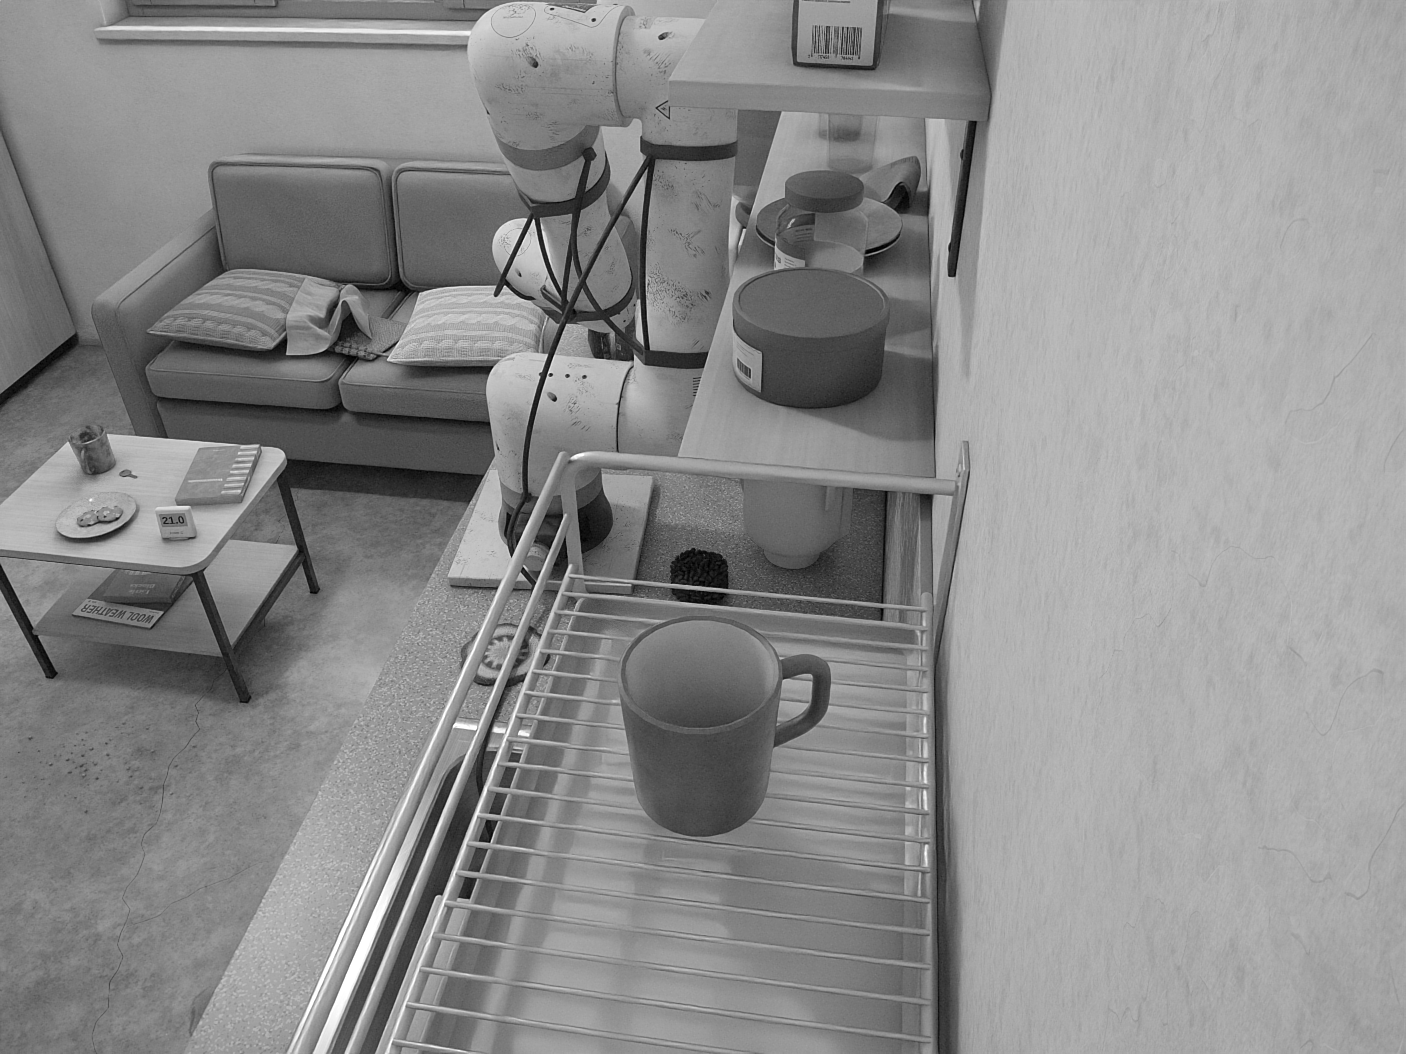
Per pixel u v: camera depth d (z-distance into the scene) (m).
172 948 1.990
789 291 0.981
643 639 0.559
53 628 2.457
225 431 2.969
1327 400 0.166
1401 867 0.132
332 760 2.344
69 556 2.233
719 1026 0.528
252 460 2.466
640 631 0.749
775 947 0.519
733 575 1.442
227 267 3.183
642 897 0.541
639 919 0.575
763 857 0.605
